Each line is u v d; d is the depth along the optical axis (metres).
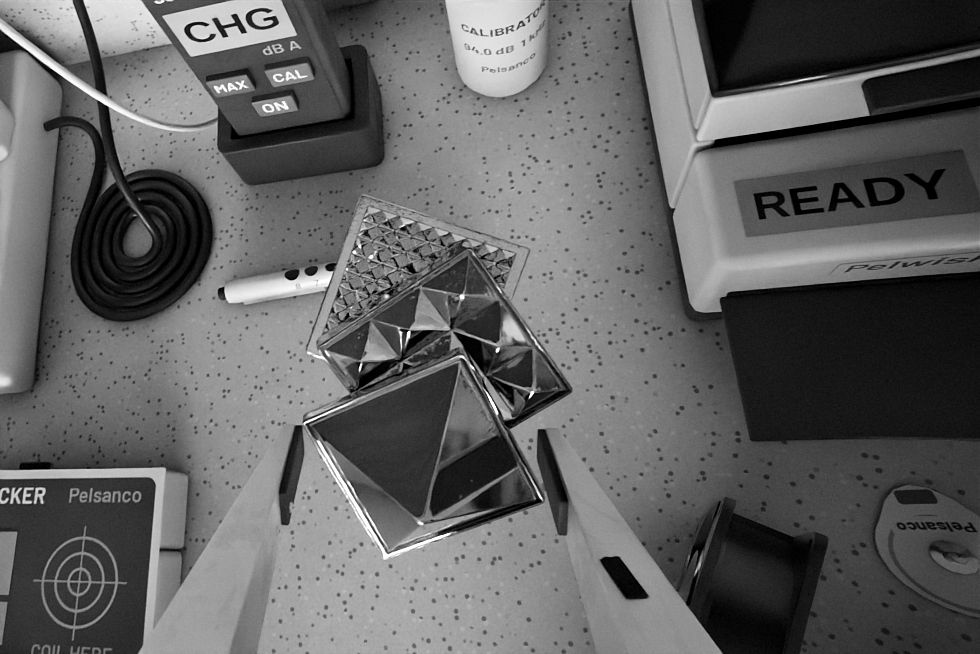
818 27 0.360
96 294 0.441
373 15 0.453
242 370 0.405
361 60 0.395
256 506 0.182
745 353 0.301
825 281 0.294
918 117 0.280
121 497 0.368
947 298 0.290
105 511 0.368
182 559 0.383
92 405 0.425
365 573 0.356
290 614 0.360
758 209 0.283
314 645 0.352
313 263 0.413
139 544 0.358
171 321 0.427
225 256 0.430
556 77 0.406
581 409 0.351
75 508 0.373
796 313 0.301
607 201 0.378
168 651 0.141
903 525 0.306
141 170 0.460
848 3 0.353
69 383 0.434
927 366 0.285
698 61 0.280
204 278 0.430
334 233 0.415
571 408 0.352
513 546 0.341
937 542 0.302
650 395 0.345
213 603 0.152
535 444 0.352
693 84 0.291
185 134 0.465
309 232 0.420
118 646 0.346
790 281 0.294
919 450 0.313
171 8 0.310
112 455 0.412
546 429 0.209
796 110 0.276
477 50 0.373
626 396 0.347
